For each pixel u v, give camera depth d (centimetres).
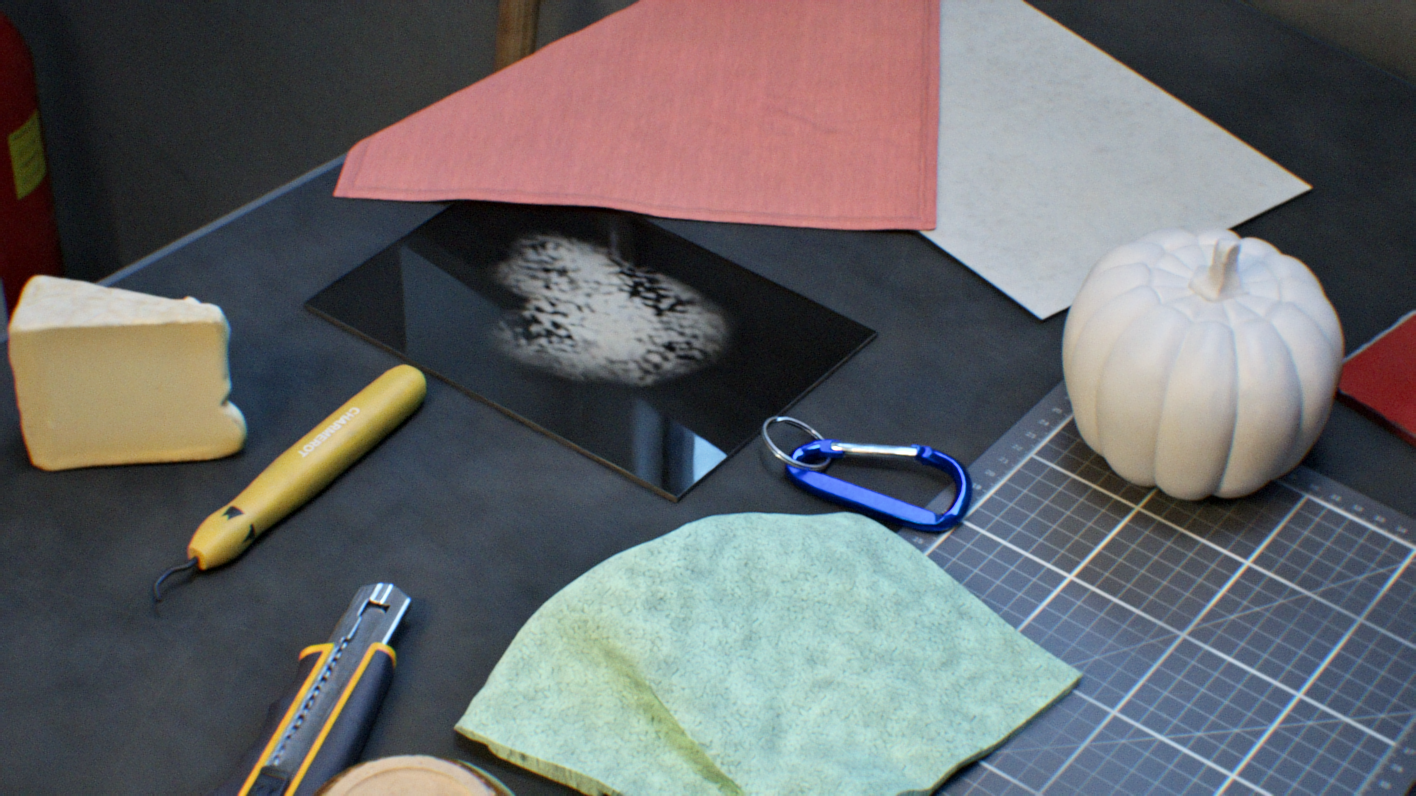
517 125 118.6
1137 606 94.1
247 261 110.1
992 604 94.1
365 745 88.3
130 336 95.5
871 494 98.1
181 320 95.4
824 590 91.0
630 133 118.2
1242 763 88.0
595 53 123.6
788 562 90.9
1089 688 90.8
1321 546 96.9
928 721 88.0
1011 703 89.6
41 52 238.6
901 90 121.1
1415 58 126.7
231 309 107.5
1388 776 87.5
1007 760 88.0
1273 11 132.1
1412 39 126.3
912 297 109.1
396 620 91.3
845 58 123.2
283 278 109.2
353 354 105.3
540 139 117.7
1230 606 94.2
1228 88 123.0
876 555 93.1
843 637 90.1
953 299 109.1
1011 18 126.9
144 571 94.8
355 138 203.9
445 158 116.3
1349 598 94.6
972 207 113.9
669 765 86.9
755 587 89.9
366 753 88.0
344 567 95.3
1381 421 102.9
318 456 97.6
